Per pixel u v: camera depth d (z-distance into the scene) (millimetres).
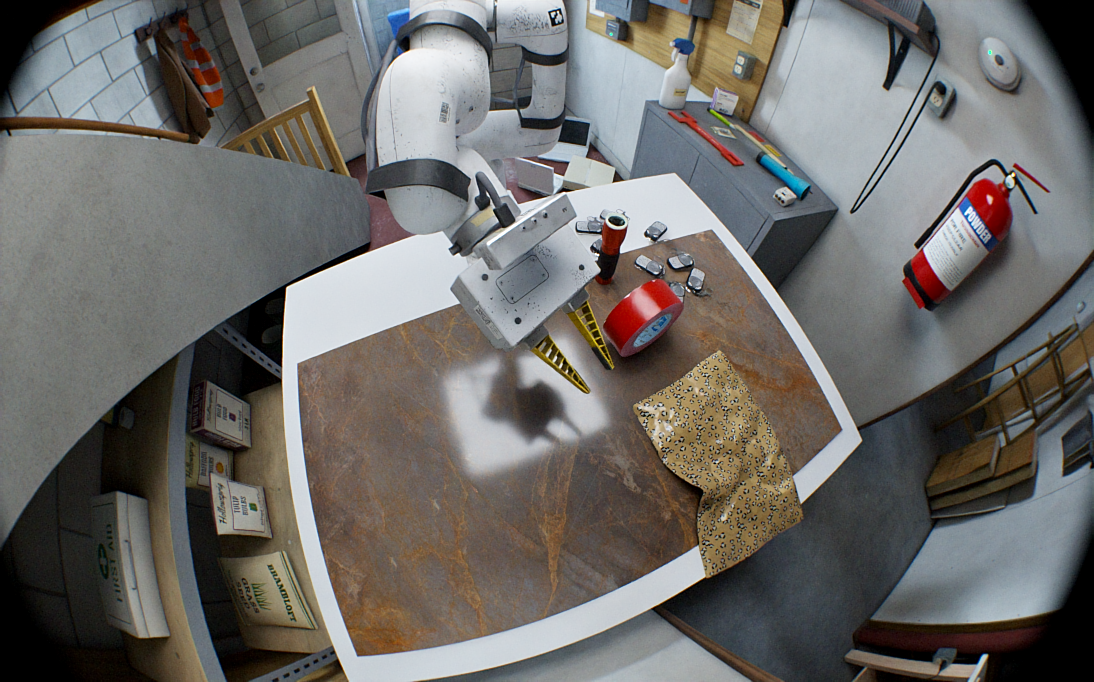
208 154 430
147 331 267
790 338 583
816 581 928
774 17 626
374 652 325
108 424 293
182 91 748
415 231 278
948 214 402
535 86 392
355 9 1420
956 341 455
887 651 576
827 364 1015
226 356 1301
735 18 769
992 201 209
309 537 408
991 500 491
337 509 435
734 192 829
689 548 413
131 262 237
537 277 322
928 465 1080
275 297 1665
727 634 881
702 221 739
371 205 2015
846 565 932
